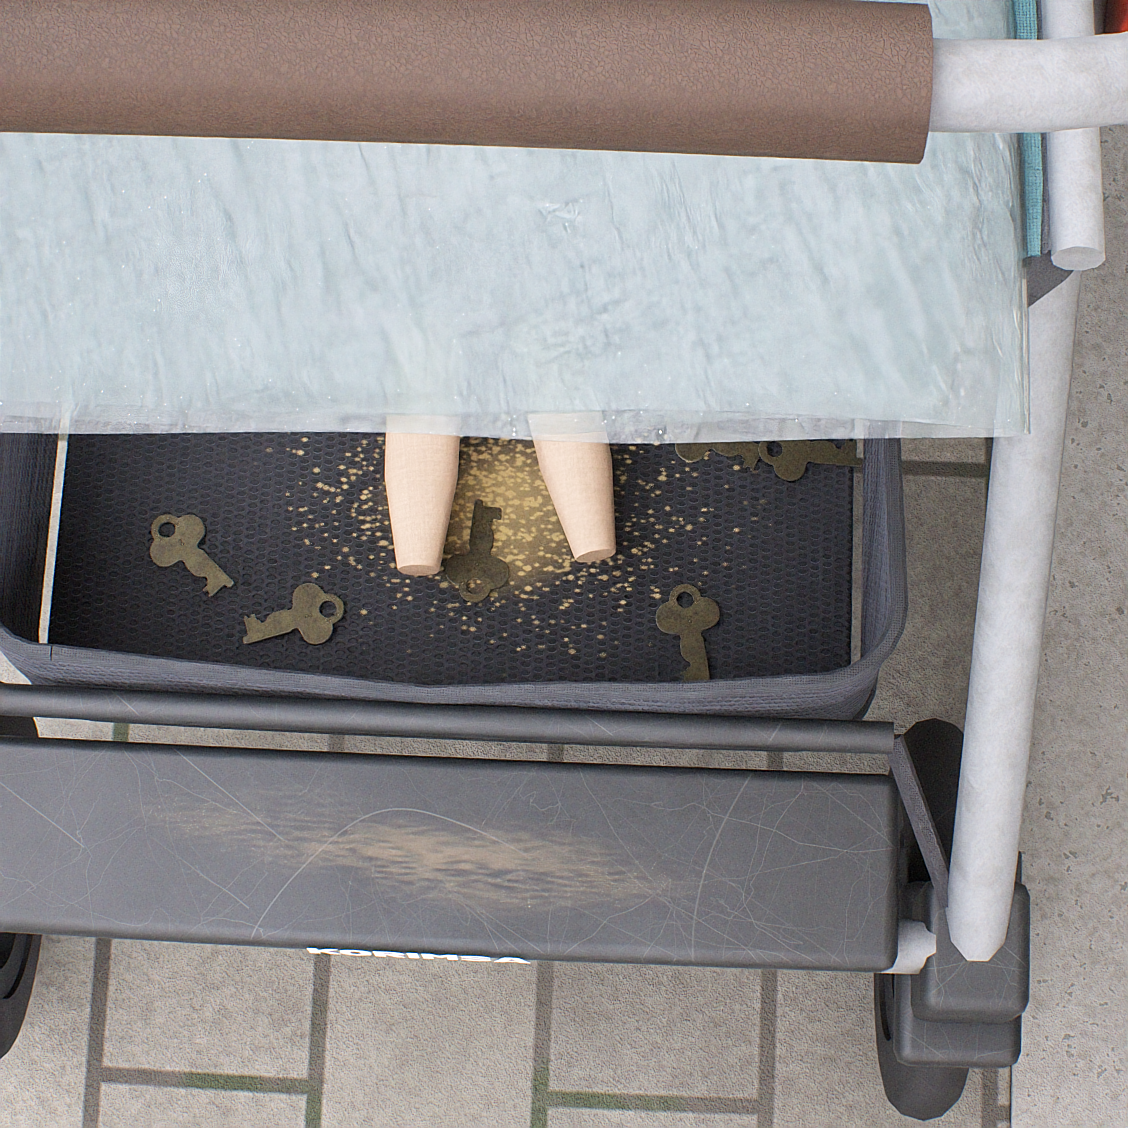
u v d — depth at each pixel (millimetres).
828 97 484
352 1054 1148
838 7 490
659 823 929
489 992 1157
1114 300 1257
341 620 1011
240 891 920
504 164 677
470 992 1157
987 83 490
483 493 1026
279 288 673
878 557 975
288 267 670
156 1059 1146
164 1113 1139
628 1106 1142
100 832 926
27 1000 1117
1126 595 1213
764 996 1157
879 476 1004
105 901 918
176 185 674
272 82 485
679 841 927
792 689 907
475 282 670
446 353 1011
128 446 1032
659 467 1031
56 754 934
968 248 660
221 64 483
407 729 924
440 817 929
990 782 902
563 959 919
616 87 484
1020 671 886
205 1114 1139
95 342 1045
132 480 1028
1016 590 875
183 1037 1149
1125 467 1232
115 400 1037
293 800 930
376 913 918
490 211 674
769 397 1040
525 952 916
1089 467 1232
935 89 489
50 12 484
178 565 1017
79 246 666
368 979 1158
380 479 1028
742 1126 1140
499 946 916
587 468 1002
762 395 1040
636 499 1027
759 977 1160
